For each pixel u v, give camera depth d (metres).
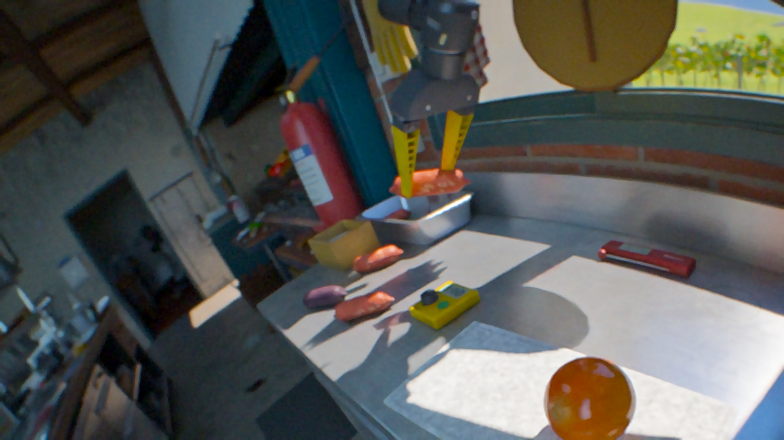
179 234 3.473
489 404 0.408
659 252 0.534
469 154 0.765
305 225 1.868
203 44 0.978
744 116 0.388
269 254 3.183
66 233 2.310
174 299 4.934
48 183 1.868
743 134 0.401
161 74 2.085
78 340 1.742
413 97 0.328
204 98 1.419
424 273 0.672
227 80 1.359
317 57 0.598
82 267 2.584
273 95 2.252
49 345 1.464
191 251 3.688
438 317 0.520
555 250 0.630
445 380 0.448
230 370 2.527
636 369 0.408
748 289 0.469
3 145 1.170
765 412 0.339
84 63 1.249
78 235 2.469
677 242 0.570
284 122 0.733
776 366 0.373
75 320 1.606
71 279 2.521
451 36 0.279
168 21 1.006
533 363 0.438
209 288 4.081
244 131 2.315
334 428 1.805
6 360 0.870
